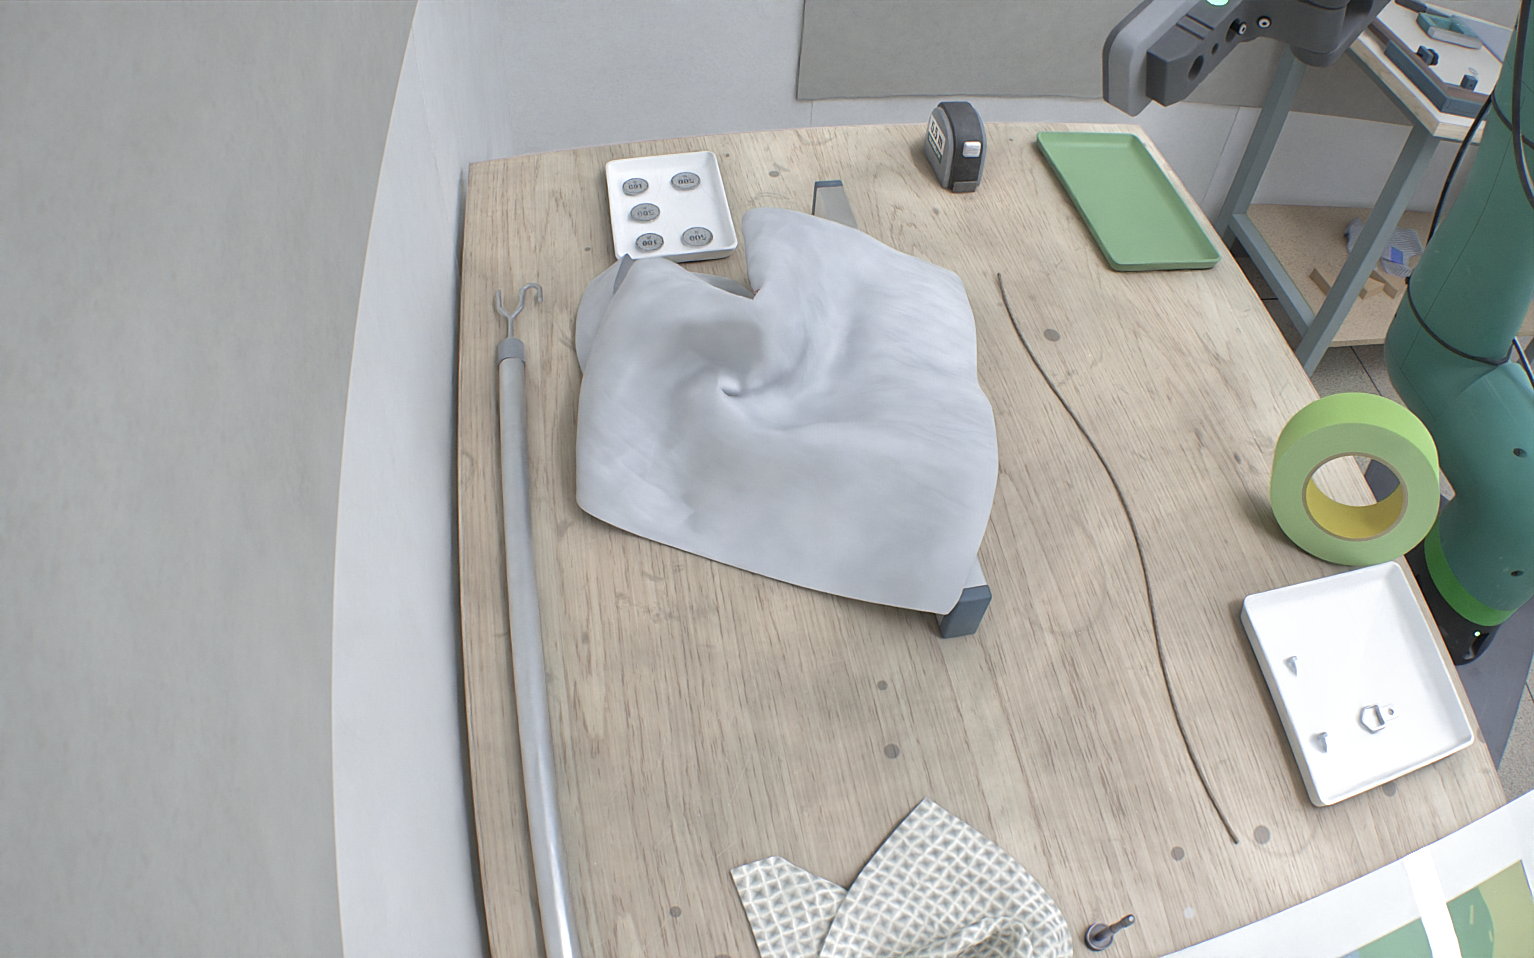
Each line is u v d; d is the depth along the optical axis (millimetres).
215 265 248
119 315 185
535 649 592
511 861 533
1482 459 748
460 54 921
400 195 594
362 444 456
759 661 619
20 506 138
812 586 644
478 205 850
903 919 518
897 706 607
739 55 1572
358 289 429
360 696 392
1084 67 1692
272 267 303
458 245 857
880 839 557
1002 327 799
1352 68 1750
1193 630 649
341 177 402
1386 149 1977
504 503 653
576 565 648
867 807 568
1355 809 574
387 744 422
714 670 613
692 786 569
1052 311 815
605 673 606
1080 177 927
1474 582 782
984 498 622
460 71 919
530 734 558
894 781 579
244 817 222
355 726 377
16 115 132
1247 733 605
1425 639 636
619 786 565
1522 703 1558
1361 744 599
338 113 395
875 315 723
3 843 112
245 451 267
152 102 198
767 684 610
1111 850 558
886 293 737
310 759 285
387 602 468
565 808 555
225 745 220
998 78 1689
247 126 274
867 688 613
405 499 543
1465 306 723
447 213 800
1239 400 775
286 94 316
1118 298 832
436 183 746
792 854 549
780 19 1527
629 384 645
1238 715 613
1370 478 988
